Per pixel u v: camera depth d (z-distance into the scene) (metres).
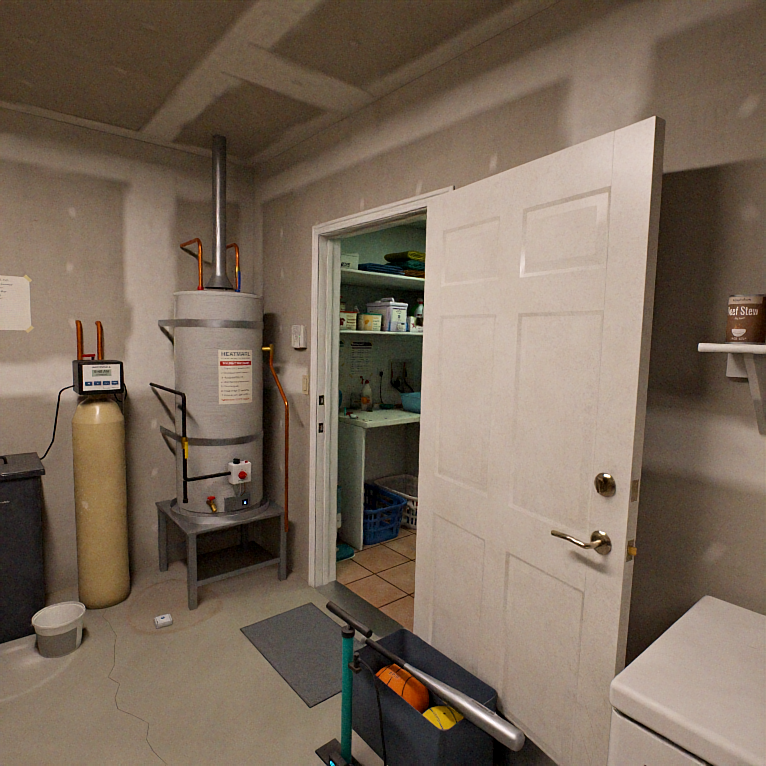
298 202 2.895
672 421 1.386
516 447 1.592
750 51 1.206
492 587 1.695
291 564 3.145
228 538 3.441
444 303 1.882
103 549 2.605
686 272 1.343
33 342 2.624
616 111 1.466
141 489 3.044
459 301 1.806
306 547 2.989
